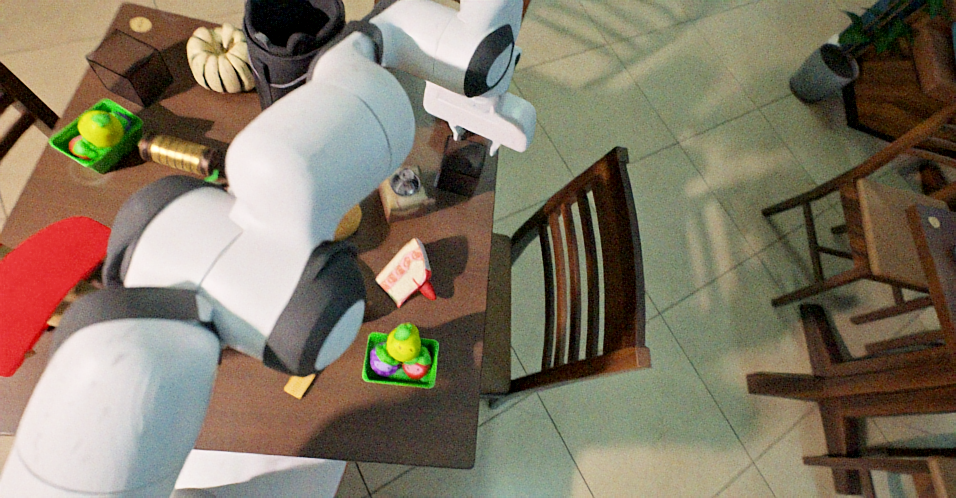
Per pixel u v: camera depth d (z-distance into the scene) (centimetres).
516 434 154.6
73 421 30.6
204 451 75.4
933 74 217.2
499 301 120.9
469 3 59.9
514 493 147.9
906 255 164.7
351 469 139.3
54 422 30.7
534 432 156.3
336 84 41.6
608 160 92.9
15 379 67.2
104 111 80.9
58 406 30.7
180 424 34.3
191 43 83.9
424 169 96.3
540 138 202.4
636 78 230.9
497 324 118.5
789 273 209.1
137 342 31.7
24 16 165.6
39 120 97.4
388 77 45.6
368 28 55.8
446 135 100.7
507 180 190.3
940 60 219.8
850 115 258.0
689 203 209.7
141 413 31.8
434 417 79.2
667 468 163.0
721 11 268.9
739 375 183.6
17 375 67.4
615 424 164.1
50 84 159.1
